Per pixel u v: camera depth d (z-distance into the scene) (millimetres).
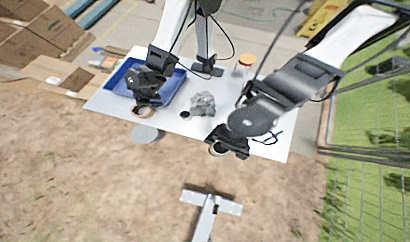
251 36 1903
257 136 141
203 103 571
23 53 1280
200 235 958
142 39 1818
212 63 560
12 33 1183
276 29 1962
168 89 622
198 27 365
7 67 1469
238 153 213
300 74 155
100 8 1880
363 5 176
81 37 1648
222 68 677
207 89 632
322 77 153
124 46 1766
